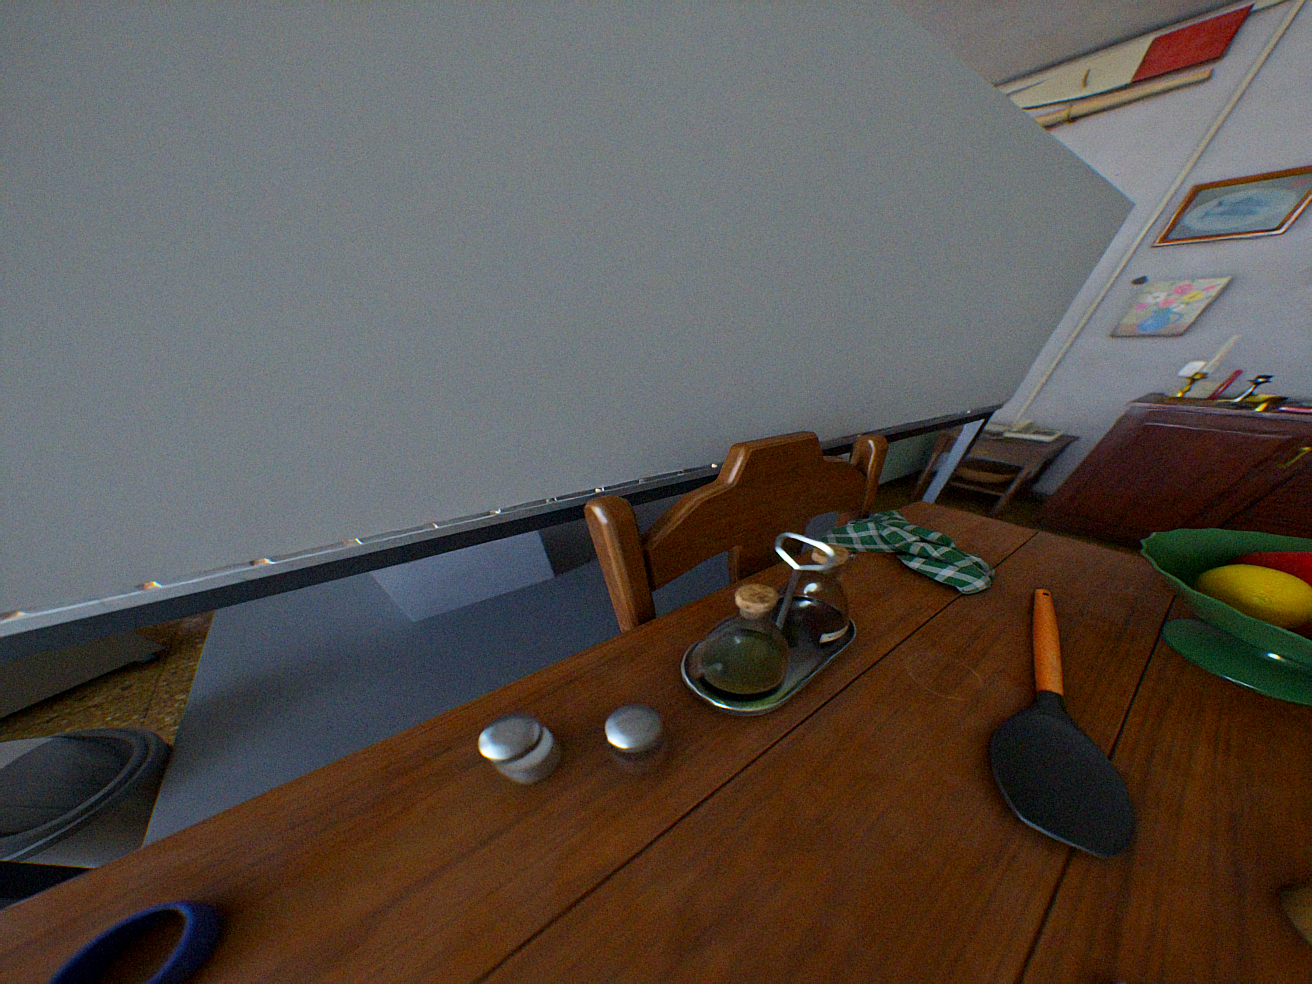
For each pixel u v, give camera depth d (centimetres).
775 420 56.4
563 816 24.9
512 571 104.6
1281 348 139.8
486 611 100.7
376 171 22.4
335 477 30.3
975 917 20.7
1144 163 141.3
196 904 19.8
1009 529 62.9
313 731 70.0
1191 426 135.0
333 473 30.1
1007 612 43.8
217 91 18.3
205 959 18.9
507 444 36.4
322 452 28.9
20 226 17.6
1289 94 118.1
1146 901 21.3
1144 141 139.2
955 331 69.7
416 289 26.4
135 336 21.2
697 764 28.0
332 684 79.4
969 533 61.5
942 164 45.1
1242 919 20.7
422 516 36.0
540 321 31.7
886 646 38.9
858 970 18.9
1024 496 211.5
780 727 30.7
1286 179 123.8
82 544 24.8
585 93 25.2
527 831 24.2
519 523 44.3
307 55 19.0
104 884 21.7
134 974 18.7
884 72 35.1
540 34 22.7
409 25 20.1
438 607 98.2
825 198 39.4
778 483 47.1
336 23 18.9
